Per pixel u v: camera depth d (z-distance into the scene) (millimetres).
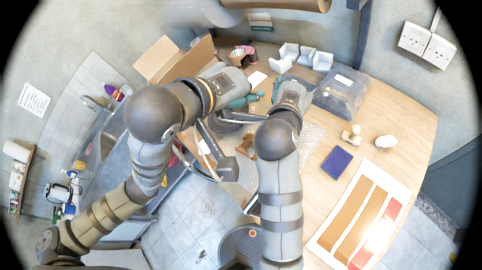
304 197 399
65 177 950
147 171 201
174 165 1373
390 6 206
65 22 455
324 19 420
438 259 397
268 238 188
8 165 449
